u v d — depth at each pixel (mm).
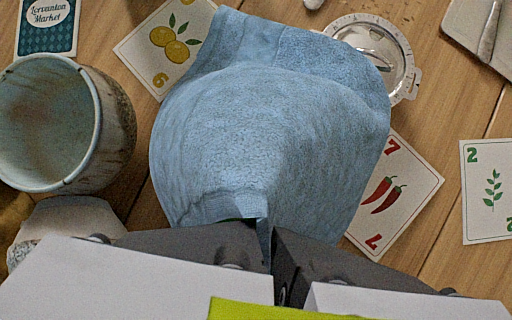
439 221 287
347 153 211
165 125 211
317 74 244
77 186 224
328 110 196
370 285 74
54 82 254
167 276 60
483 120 288
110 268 59
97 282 55
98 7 297
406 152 283
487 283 285
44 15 295
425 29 290
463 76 289
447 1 290
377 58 235
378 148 233
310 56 247
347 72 234
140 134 294
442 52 290
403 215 282
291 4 293
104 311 50
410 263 287
